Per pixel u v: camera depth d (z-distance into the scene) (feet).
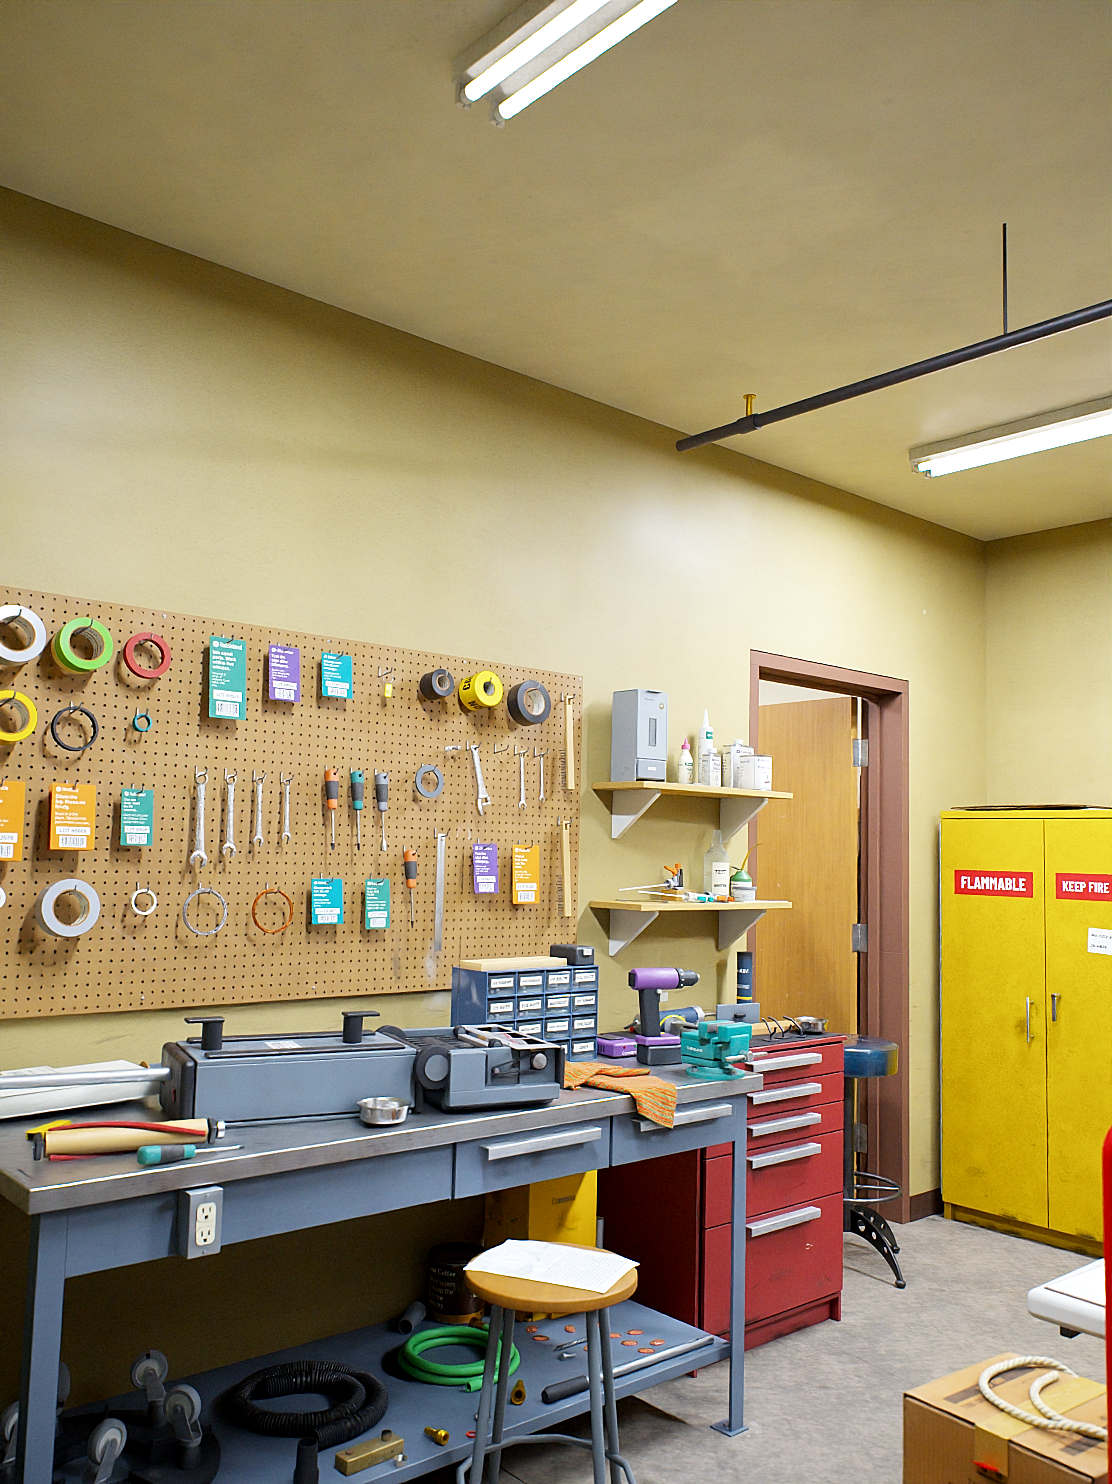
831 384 12.234
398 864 10.792
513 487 12.017
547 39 6.766
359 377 10.886
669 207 8.970
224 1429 8.403
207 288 9.952
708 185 8.662
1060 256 9.542
